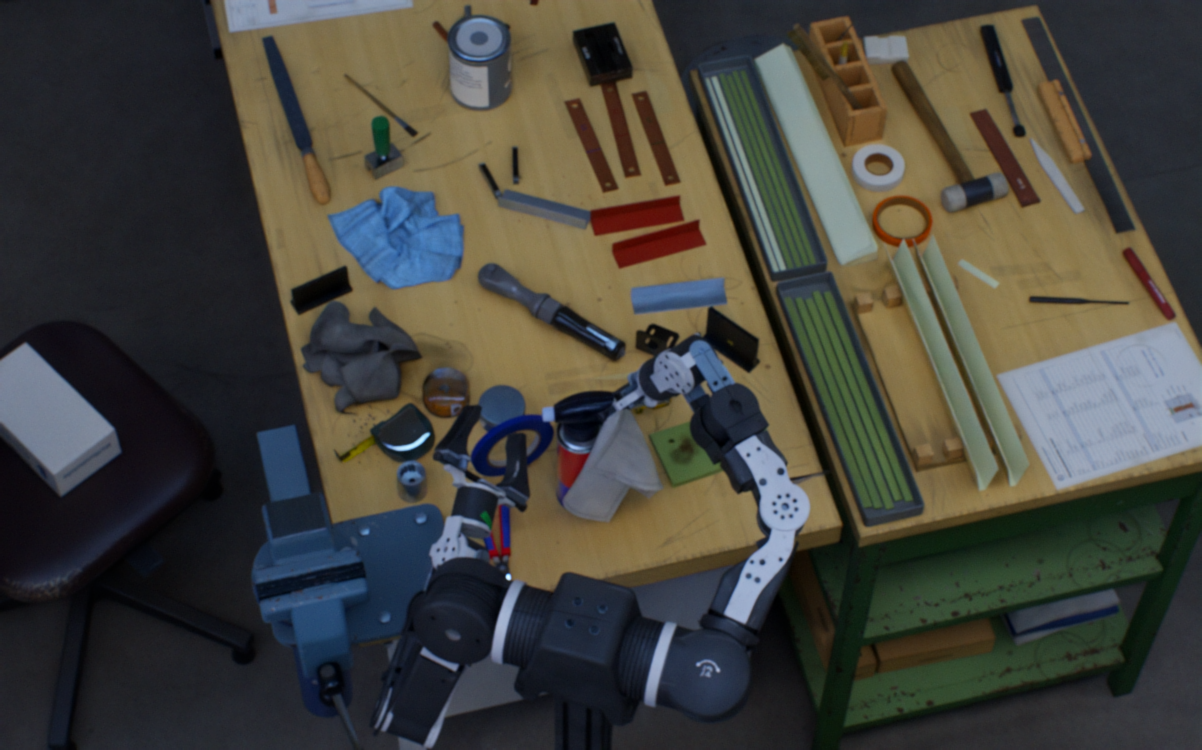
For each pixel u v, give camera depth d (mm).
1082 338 3653
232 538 4360
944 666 4094
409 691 3020
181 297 4652
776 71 3911
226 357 4577
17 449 3840
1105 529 3887
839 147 3850
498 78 3767
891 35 3983
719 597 2908
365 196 3717
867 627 3782
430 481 3437
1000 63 3935
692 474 3438
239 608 4281
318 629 3117
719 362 2972
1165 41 5054
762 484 2928
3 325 4609
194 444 3885
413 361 3550
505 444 3473
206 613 4190
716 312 3521
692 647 2880
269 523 3227
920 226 3765
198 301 4647
